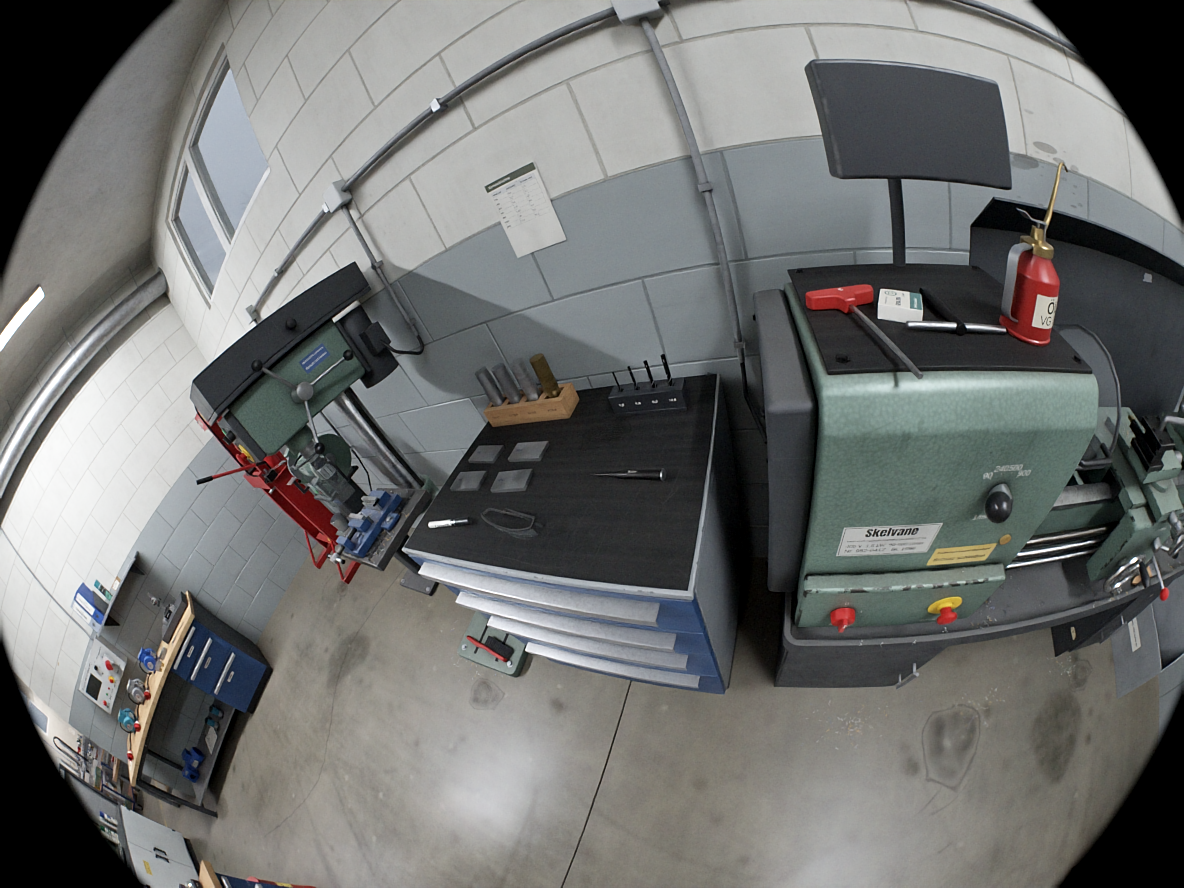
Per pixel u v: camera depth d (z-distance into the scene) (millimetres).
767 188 570
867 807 621
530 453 904
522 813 980
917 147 221
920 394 275
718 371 932
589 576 600
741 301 774
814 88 235
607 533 654
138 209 625
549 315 956
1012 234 304
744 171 560
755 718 1033
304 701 1606
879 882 375
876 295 390
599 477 769
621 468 765
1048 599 355
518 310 971
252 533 2348
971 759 522
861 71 184
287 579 2617
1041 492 247
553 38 404
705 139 534
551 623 774
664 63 415
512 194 718
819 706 968
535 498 791
